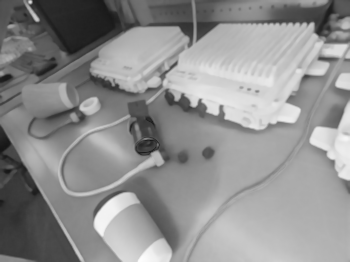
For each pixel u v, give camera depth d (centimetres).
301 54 34.0
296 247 21.0
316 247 20.6
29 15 200.4
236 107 31.6
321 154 27.3
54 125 53.4
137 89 51.0
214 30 46.6
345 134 22.3
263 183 26.1
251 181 27.4
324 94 34.7
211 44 41.6
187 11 80.5
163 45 53.5
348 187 23.6
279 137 31.1
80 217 30.9
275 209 24.1
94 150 41.4
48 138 49.7
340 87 34.9
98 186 34.3
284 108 32.2
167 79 42.2
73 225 30.1
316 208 23.0
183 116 41.1
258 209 24.6
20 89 81.9
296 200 24.1
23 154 47.5
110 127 45.6
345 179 24.3
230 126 35.6
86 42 101.5
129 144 39.7
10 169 182.0
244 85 32.1
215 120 37.7
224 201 26.5
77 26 95.9
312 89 36.4
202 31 71.5
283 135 31.2
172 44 54.5
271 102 29.2
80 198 33.6
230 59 35.2
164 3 79.5
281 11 59.2
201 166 31.4
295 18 58.2
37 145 48.8
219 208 25.6
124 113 48.0
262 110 29.4
